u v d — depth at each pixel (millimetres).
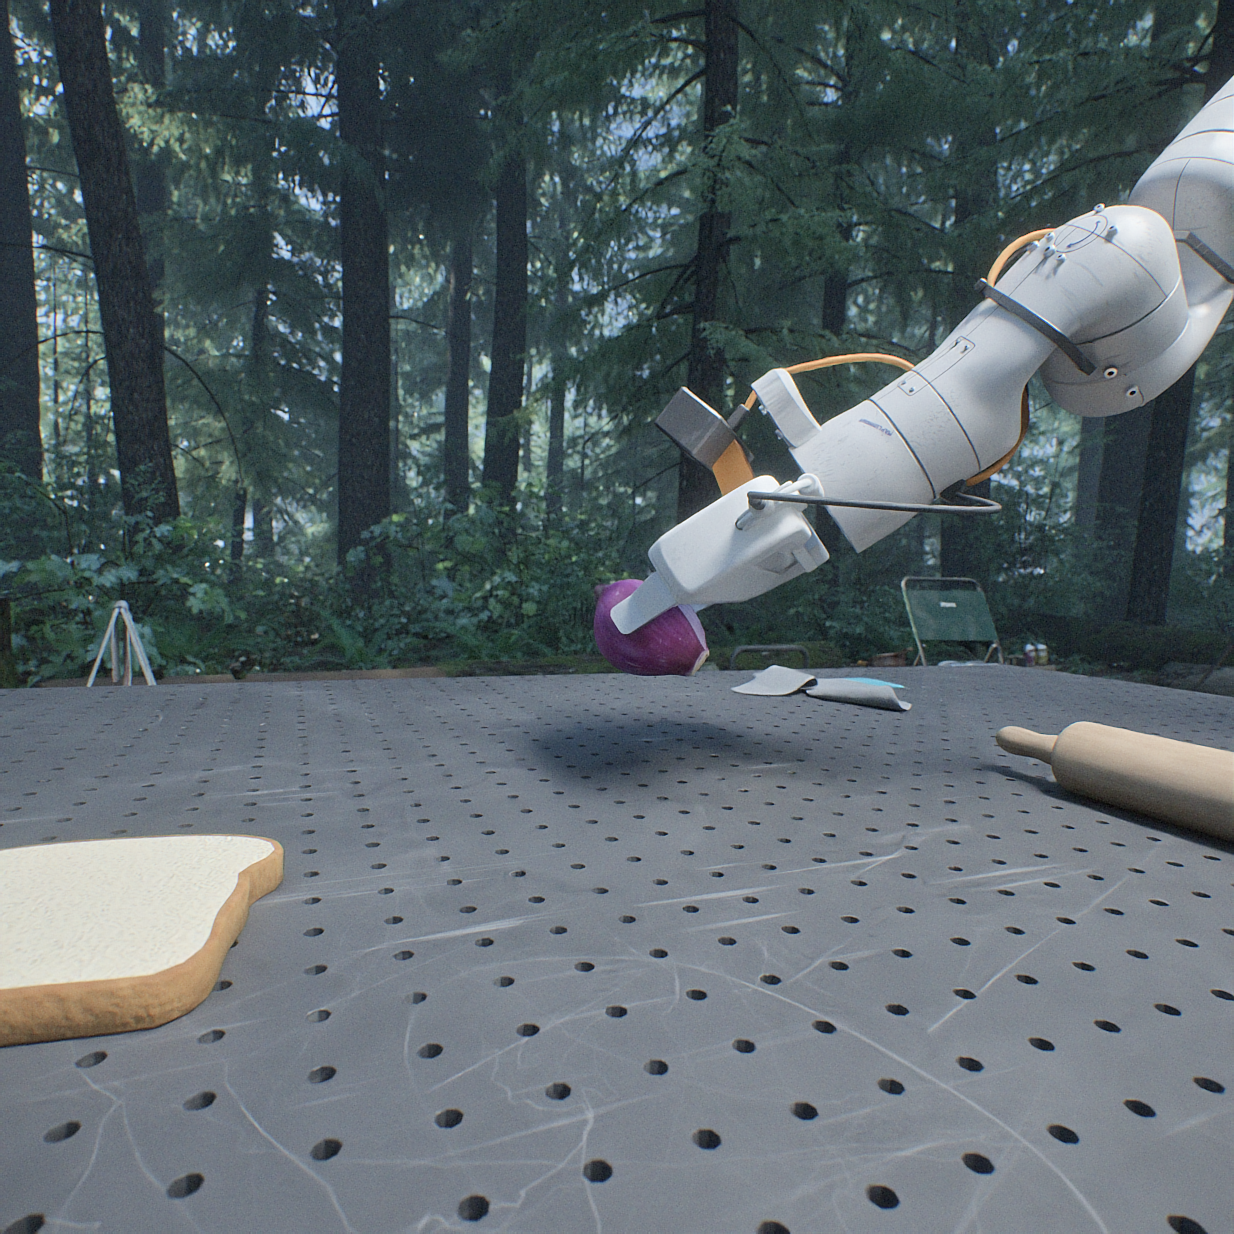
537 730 578
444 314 18597
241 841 297
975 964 248
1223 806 365
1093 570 12720
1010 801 433
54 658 4778
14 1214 145
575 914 273
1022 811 417
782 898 292
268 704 648
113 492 9479
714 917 274
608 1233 144
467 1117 172
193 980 208
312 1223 144
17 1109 172
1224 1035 215
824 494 429
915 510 326
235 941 248
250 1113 172
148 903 243
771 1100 181
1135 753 408
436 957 240
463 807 389
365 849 328
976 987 234
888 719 670
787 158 7738
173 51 15356
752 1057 196
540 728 585
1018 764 521
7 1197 149
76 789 401
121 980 199
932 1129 173
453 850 330
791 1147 166
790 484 373
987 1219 150
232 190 15863
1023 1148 169
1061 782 447
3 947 214
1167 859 350
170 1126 167
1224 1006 230
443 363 18681
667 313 8004
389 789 416
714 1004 219
